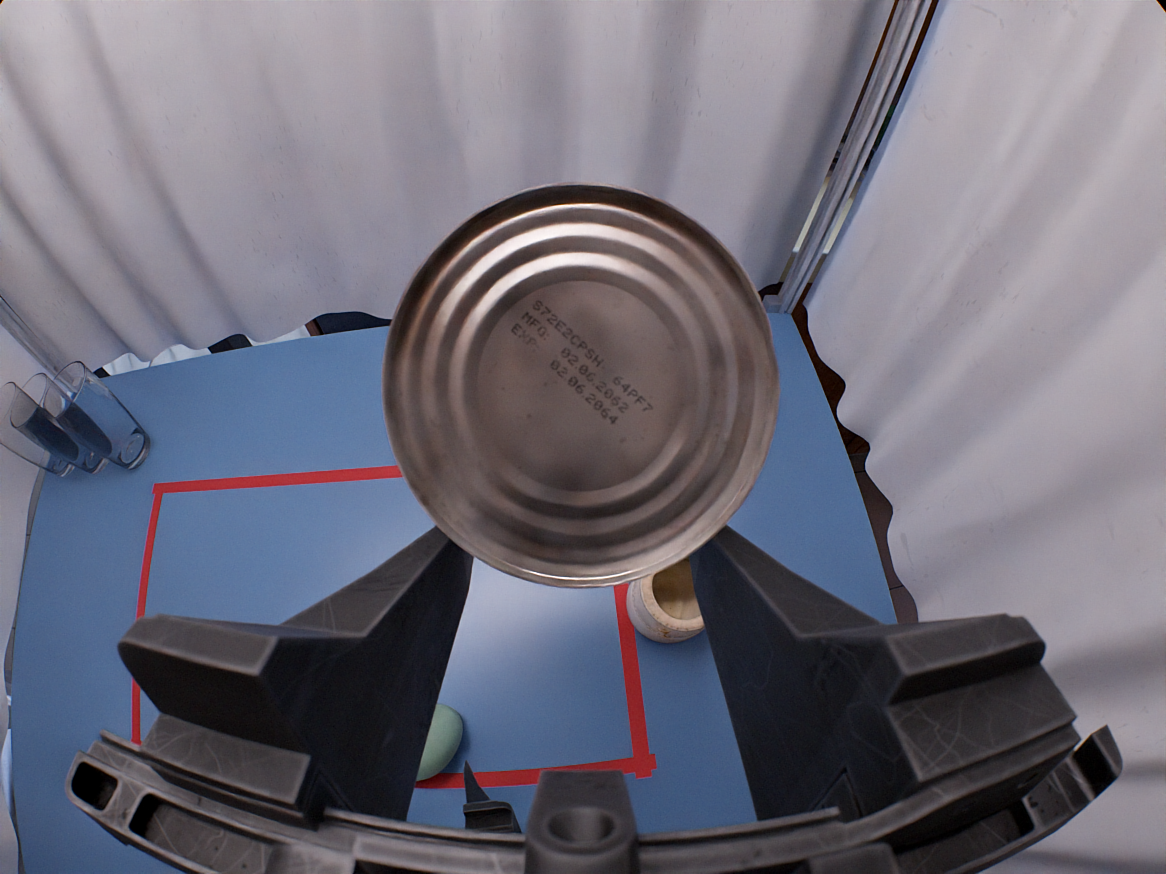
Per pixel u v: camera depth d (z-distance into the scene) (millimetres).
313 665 56
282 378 544
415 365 91
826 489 504
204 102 301
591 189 86
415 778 85
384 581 86
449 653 105
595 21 322
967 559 364
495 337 91
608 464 94
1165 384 160
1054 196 223
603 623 434
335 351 564
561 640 426
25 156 244
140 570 421
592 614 438
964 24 231
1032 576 290
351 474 491
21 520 414
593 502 94
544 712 396
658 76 366
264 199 422
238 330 570
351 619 74
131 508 453
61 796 274
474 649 418
